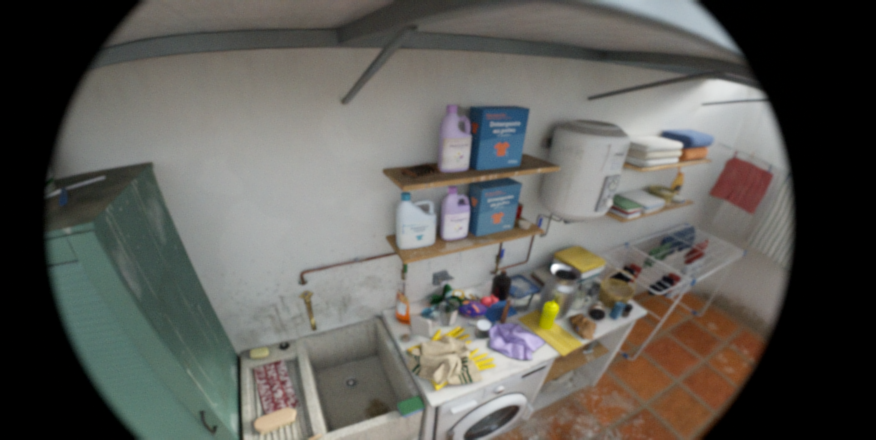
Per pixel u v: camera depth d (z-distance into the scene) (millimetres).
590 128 1338
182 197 1075
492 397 1477
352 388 1650
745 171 2028
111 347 732
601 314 1654
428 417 1359
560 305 1629
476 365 1402
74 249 585
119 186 767
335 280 1529
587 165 1371
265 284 1388
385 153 1301
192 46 832
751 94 2229
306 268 1431
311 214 1309
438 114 1305
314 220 1328
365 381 1693
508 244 1897
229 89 972
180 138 983
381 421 1219
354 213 1385
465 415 1492
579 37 976
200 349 1053
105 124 862
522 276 2013
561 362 1905
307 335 1629
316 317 1600
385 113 1218
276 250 1328
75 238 577
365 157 1276
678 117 1963
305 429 1198
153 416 900
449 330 1621
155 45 787
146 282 790
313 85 1069
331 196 1304
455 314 1616
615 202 1907
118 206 719
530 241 1965
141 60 823
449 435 1469
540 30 882
